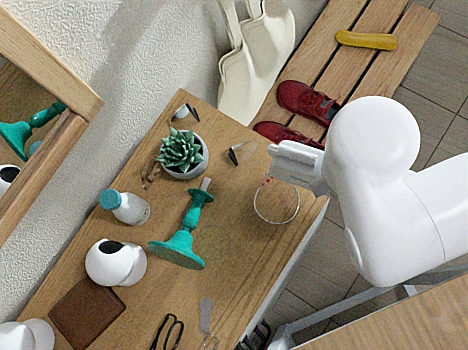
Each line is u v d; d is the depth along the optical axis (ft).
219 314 2.560
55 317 2.625
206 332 2.526
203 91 3.396
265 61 3.418
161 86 2.814
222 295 2.581
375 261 1.146
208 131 2.815
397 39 4.517
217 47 3.197
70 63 2.010
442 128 5.734
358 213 1.178
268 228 2.630
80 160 2.486
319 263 5.572
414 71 5.951
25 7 1.651
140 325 2.606
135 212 2.542
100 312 2.595
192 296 2.603
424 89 5.879
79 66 2.071
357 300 4.994
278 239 2.609
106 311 2.592
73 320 2.606
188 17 2.651
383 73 4.458
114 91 2.412
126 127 2.718
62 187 2.477
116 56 2.265
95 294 2.622
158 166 2.758
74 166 2.468
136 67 2.468
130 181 2.811
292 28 3.546
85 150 2.476
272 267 2.578
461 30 5.987
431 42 6.009
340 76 4.512
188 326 2.568
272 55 3.410
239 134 2.783
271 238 2.615
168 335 2.444
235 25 2.766
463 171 1.159
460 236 1.129
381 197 1.170
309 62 4.590
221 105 3.275
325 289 5.494
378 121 1.204
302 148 1.723
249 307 2.546
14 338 2.334
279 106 4.529
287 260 2.576
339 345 2.715
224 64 2.980
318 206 2.620
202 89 3.361
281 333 4.263
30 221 2.392
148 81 2.652
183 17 2.604
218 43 3.177
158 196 2.765
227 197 2.705
